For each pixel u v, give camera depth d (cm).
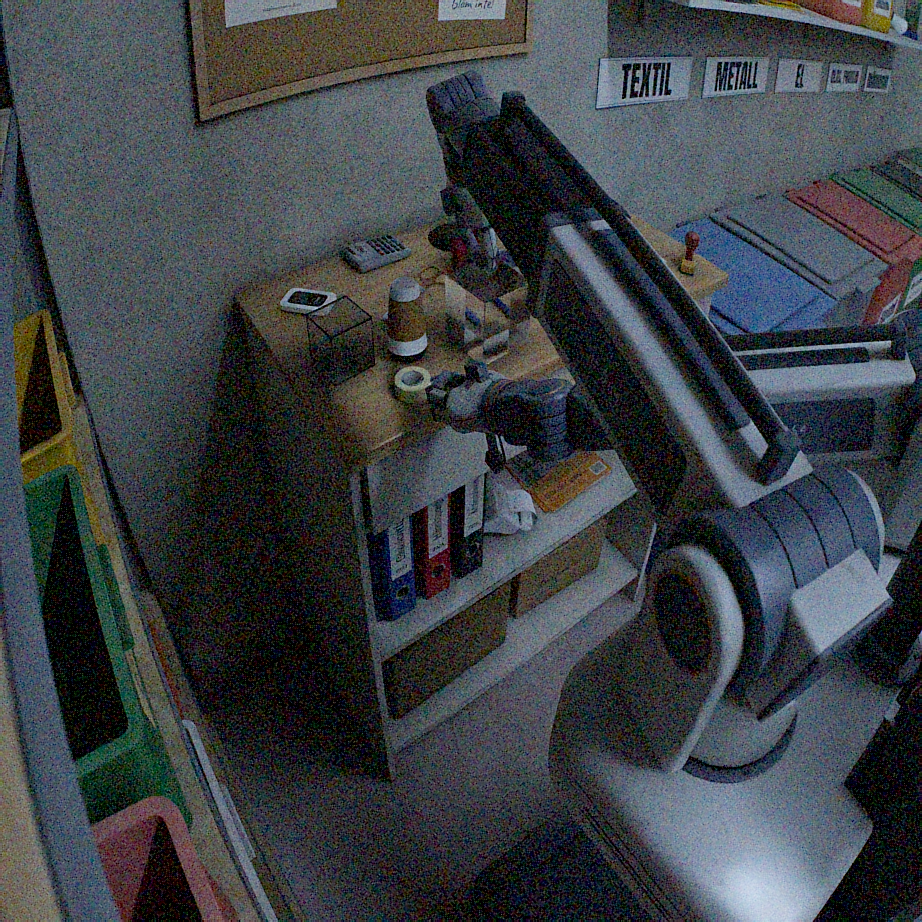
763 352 62.6
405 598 129.6
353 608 120.6
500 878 115.6
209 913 33.3
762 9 131.4
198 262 111.7
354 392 99.3
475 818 149.1
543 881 114.7
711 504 40.2
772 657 35.2
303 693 170.9
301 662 177.4
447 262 127.1
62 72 78.5
